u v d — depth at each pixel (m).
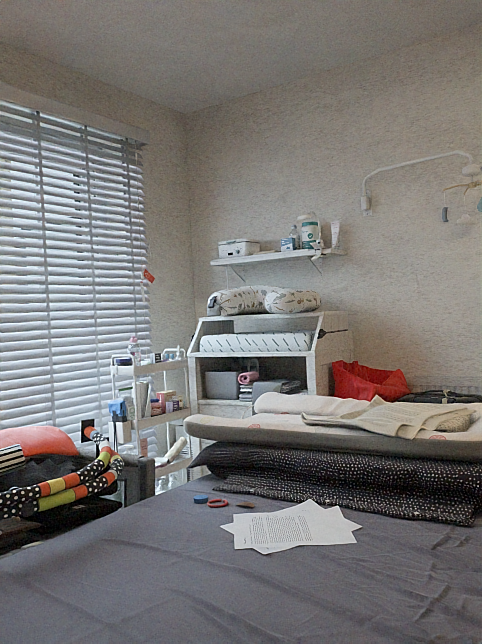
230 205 3.612
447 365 2.900
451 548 1.275
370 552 1.277
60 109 2.842
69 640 0.982
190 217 3.796
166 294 3.584
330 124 3.209
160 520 1.532
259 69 3.155
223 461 1.828
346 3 2.518
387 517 1.471
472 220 2.733
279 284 3.433
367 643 0.929
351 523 1.438
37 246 2.764
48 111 2.781
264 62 3.070
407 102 2.963
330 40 2.856
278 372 3.391
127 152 3.260
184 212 3.750
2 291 2.607
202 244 3.748
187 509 1.609
